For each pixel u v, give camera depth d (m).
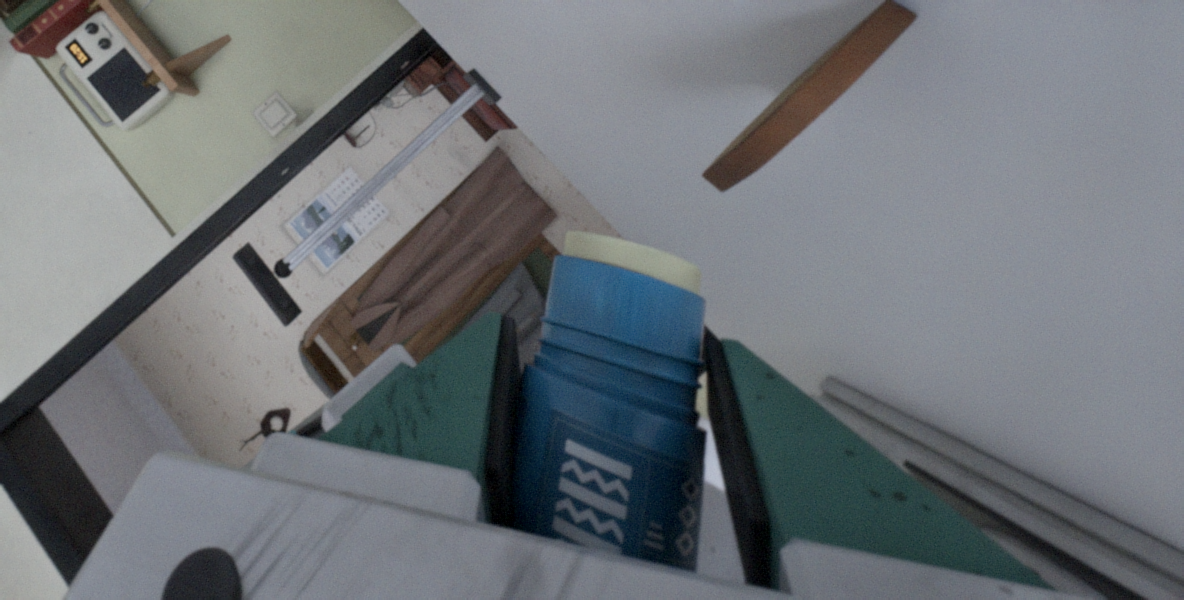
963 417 0.463
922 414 0.519
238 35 1.553
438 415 0.084
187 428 2.934
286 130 1.500
